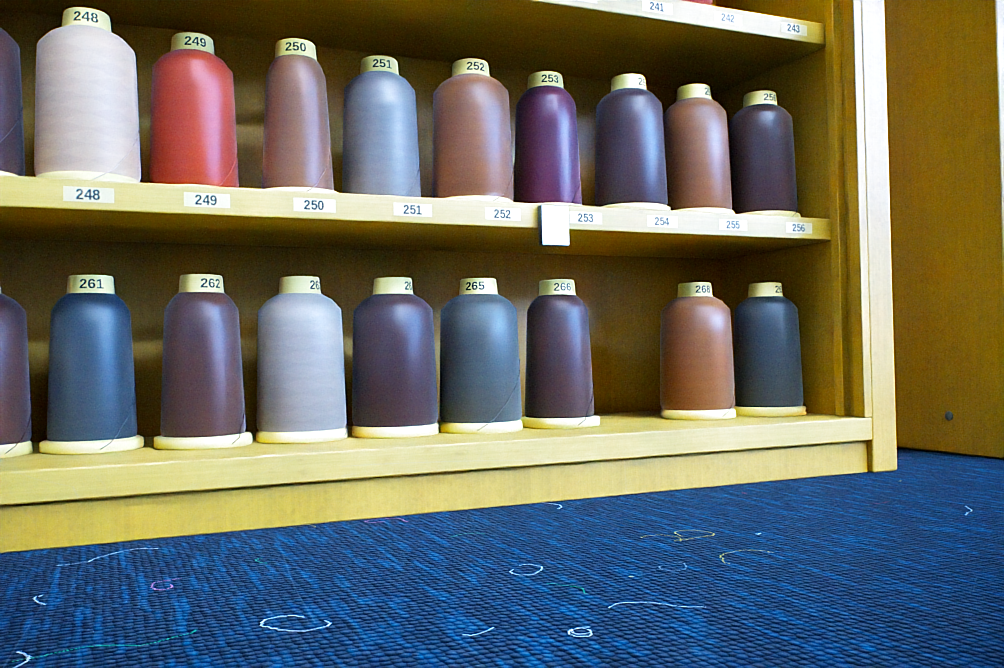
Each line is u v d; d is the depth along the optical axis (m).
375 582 0.406
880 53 0.737
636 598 0.371
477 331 0.649
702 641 0.315
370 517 0.565
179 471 0.515
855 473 0.724
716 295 0.893
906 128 0.882
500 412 0.650
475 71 0.674
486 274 0.795
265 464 0.535
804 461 0.704
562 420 0.674
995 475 0.697
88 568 0.445
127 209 0.540
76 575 0.431
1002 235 0.791
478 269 0.792
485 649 0.311
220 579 0.418
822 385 0.774
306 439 0.603
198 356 0.579
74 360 0.567
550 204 0.654
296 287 0.620
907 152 0.882
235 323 0.600
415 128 0.670
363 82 0.652
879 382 0.728
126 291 0.678
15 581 0.422
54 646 0.324
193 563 0.452
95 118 0.549
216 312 0.586
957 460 0.792
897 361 0.896
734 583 0.392
